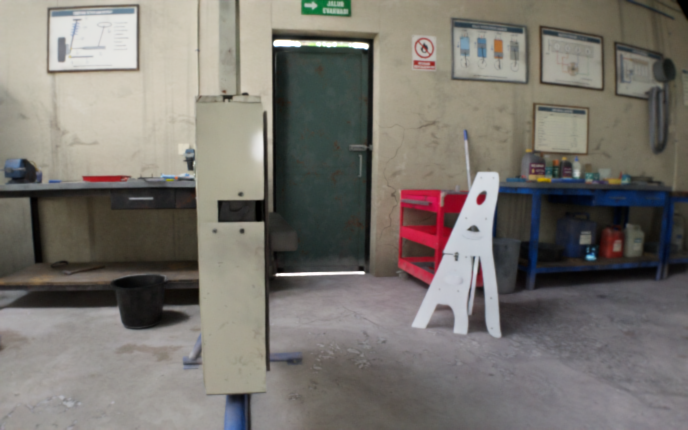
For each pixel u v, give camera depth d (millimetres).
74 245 3200
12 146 3052
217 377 726
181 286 2614
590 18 3320
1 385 1554
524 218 3509
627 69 3408
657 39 3408
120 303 2225
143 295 2202
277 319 2411
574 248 3190
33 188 2430
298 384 1633
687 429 1071
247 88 3157
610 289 2893
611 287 2948
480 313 2471
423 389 1571
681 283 2937
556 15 3289
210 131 668
